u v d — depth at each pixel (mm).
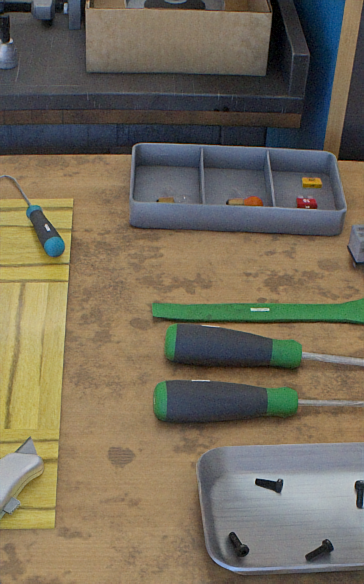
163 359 825
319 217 918
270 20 975
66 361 820
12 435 767
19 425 773
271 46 1076
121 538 715
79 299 868
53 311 853
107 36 986
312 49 1087
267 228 929
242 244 923
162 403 761
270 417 790
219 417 772
